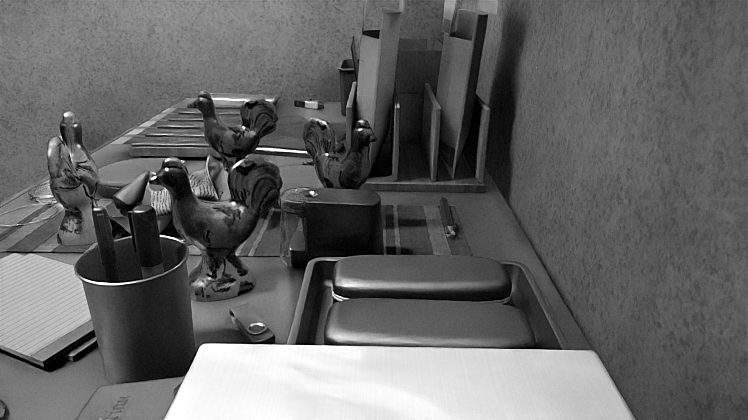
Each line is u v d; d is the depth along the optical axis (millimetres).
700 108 347
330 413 290
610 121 480
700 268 344
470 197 786
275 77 1429
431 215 718
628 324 439
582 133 545
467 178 821
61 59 1413
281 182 534
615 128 470
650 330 404
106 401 347
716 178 329
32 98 1453
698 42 350
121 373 395
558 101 618
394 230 672
